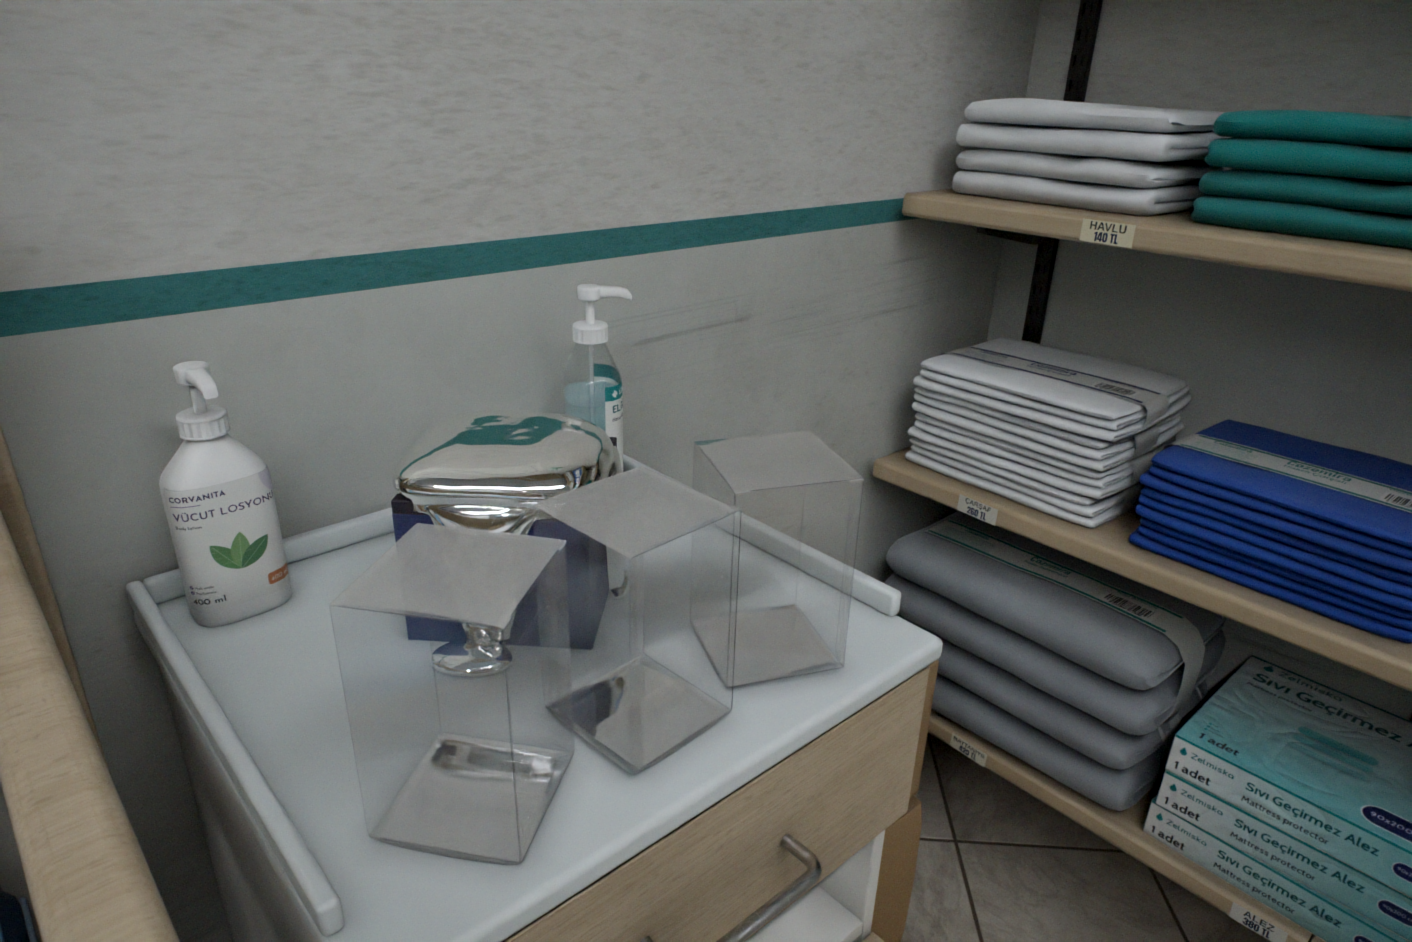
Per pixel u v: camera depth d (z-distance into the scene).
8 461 0.567
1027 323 1.411
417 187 0.771
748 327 1.098
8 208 0.594
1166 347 1.277
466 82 0.770
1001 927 1.399
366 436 0.813
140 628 0.697
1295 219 0.909
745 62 0.964
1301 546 0.965
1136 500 1.200
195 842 0.829
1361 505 0.957
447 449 0.646
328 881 0.453
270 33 0.662
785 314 1.136
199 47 0.635
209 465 0.648
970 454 1.245
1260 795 1.058
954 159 1.268
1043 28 1.290
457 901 0.468
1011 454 1.204
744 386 1.128
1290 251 0.876
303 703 0.610
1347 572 0.937
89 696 0.726
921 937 1.379
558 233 0.878
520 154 0.825
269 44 0.663
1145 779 1.207
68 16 0.583
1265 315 1.174
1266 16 1.091
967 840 1.559
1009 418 1.190
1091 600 1.225
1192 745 1.104
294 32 0.672
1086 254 1.327
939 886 1.468
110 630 0.720
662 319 1.002
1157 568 1.060
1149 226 0.968
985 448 1.229
